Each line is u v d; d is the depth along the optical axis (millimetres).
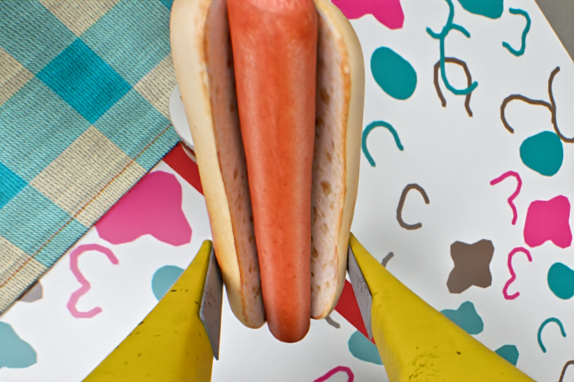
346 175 125
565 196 326
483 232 306
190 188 237
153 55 220
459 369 104
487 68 289
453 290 304
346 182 128
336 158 122
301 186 120
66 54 208
